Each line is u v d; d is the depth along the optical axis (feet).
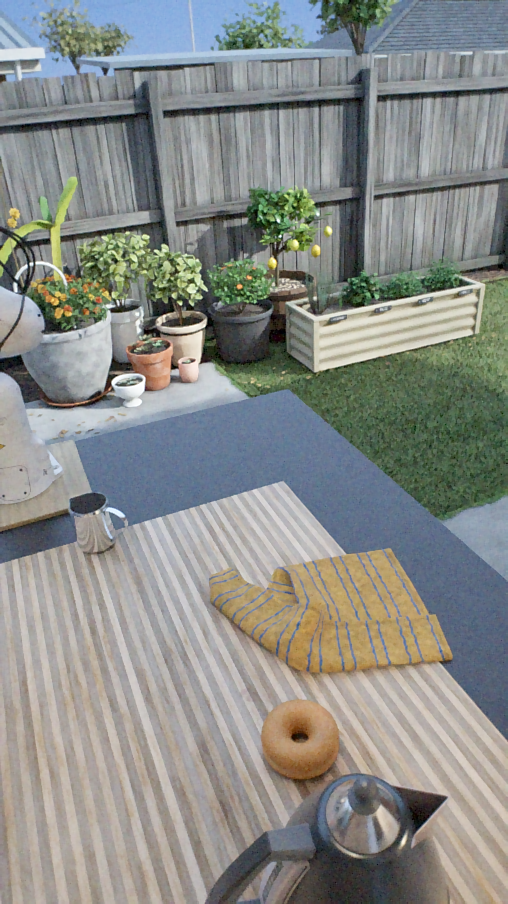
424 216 15.096
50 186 11.420
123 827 2.168
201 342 11.901
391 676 2.661
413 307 11.873
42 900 1.974
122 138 11.534
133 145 11.670
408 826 1.556
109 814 2.211
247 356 12.044
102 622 3.026
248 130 12.407
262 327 11.849
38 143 11.007
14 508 3.850
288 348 12.352
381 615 2.951
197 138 12.081
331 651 2.747
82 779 2.331
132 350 11.219
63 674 2.765
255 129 12.458
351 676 2.674
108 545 3.491
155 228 12.574
